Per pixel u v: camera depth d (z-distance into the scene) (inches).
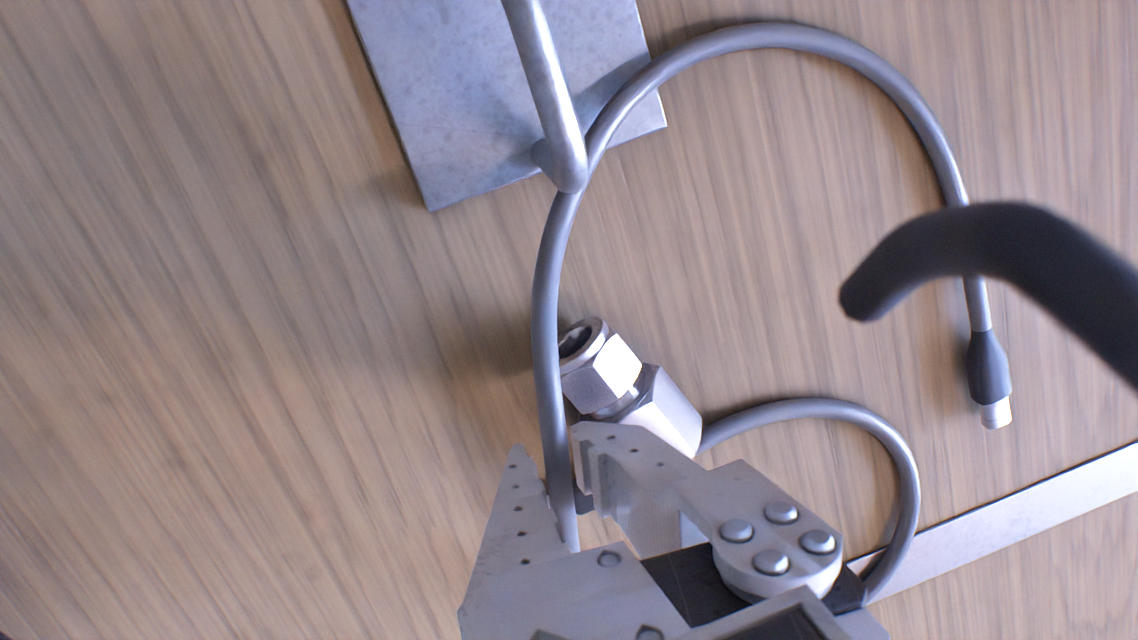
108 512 9.16
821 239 9.73
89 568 9.36
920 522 11.73
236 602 9.92
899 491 11.43
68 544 9.20
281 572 9.89
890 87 8.96
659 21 8.43
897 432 10.79
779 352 10.19
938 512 11.73
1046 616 13.07
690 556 5.88
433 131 8.22
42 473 8.84
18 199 7.81
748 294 9.80
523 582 5.56
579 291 9.35
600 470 7.70
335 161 8.29
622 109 8.14
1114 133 10.03
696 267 9.53
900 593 12.18
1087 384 11.43
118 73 7.60
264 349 8.85
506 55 8.10
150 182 8.00
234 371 8.87
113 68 7.57
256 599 9.96
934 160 9.48
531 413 9.79
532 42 6.23
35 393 8.51
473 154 8.39
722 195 9.27
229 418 9.05
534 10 6.17
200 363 8.76
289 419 9.20
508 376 9.55
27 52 7.38
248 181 8.19
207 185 8.12
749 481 6.18
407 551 10.15
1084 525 12.47
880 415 10.87
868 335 10.37
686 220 9.30
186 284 8.43
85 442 8.81
